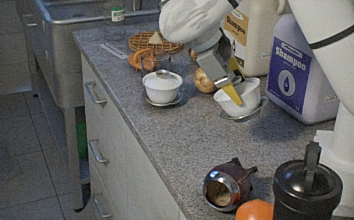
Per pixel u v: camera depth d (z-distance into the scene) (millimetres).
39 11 1920
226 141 1121
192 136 1135
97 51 1541
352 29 694
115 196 1597
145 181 1236
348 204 912
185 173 1013
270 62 1256
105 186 1722
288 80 1203
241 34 1384
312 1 692
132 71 1424
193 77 1402
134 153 1287
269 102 1287
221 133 1150
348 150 886
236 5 810
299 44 1140
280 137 1142
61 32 1766
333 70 729
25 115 2937
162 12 852
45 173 2459
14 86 3157
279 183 678
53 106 2689
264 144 1115
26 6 2318
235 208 892
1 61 3048
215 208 888
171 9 829
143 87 1339
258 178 1006
